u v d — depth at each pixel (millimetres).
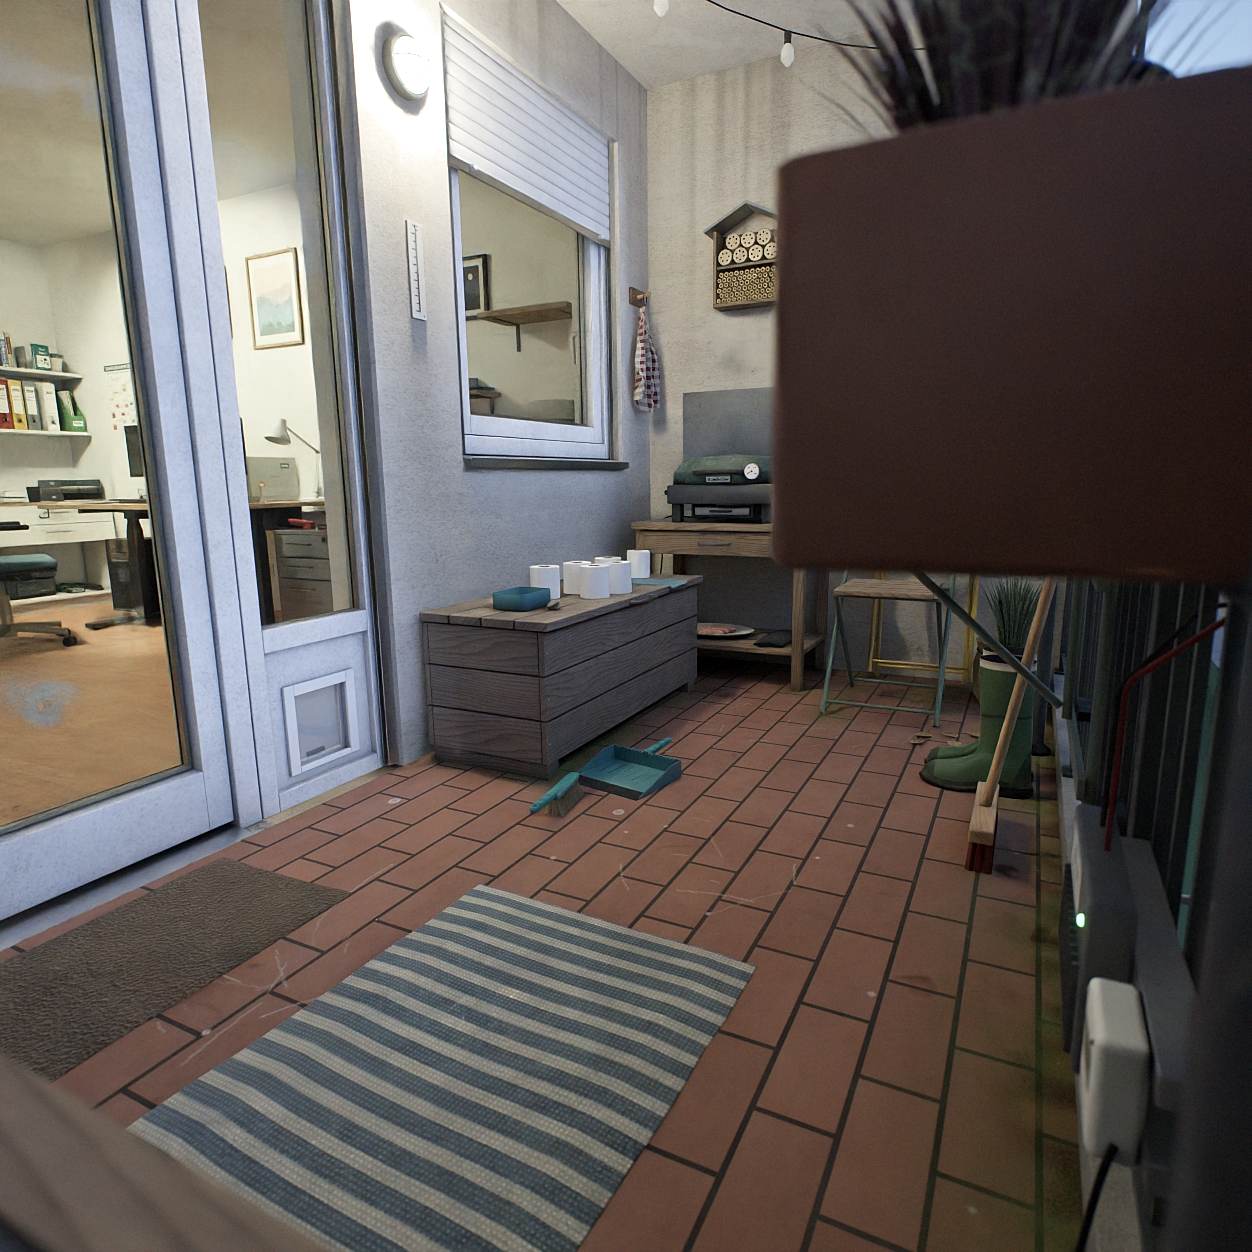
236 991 1315
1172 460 245
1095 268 245
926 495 279
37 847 1539
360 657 2267
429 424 2347
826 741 2516
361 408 2157
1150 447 247
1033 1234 875
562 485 3030
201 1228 198
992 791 1764
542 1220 895
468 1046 1171
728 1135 1013
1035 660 2015
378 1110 1054
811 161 277
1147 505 250
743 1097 1074
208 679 1838
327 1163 974
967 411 268
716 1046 1172
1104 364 248
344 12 1990
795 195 282
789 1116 1041
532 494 2854
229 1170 965
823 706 2792
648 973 1339
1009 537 269
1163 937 693
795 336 290
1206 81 226
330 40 1981
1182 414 242
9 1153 221
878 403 281
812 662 3507
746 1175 954
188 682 1810
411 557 2319
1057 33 288
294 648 2059
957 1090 1081
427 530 2372
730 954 1398
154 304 1665
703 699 3014
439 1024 1220
